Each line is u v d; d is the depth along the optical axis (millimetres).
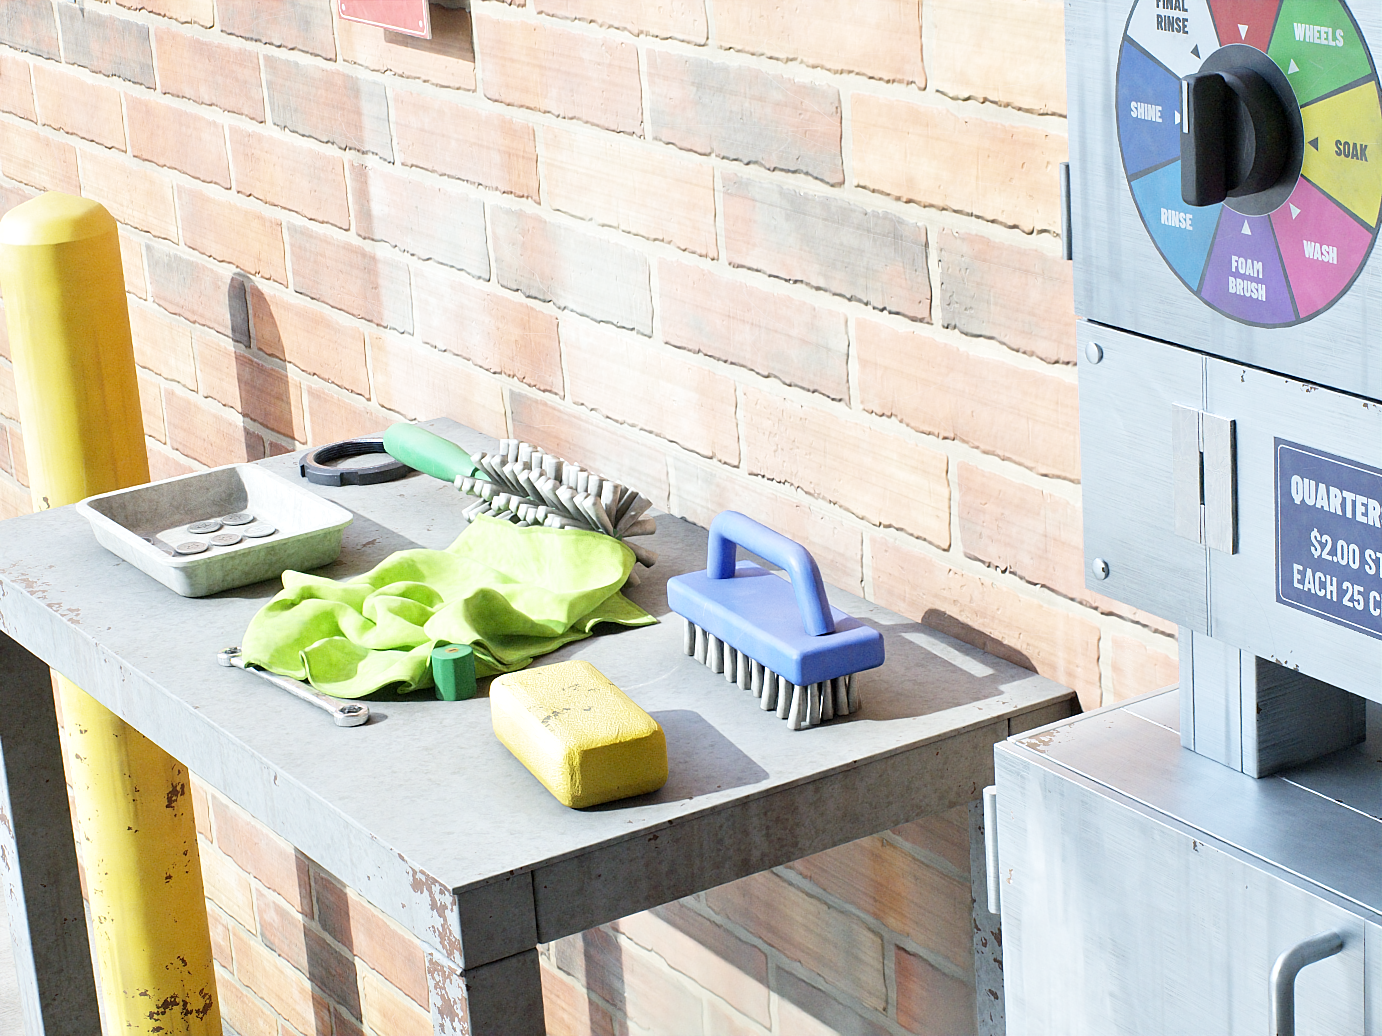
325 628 2130
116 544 2327
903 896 2189
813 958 2318
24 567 2340
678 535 2302
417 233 2615
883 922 2220
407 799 1866
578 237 2377
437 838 1808
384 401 2748
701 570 2223
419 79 2547
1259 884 1487
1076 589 1933
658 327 2304
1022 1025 1691
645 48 2230
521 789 1868
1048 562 1951
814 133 2068
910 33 1950
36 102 3337
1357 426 1453
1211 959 1532
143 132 3093
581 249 2378
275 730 1988
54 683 3741
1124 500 1616
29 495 3660
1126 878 1578
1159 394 1572
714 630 2003
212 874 3412
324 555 2283
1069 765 1616
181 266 3087
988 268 1936
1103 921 1604
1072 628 1945
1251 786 1574
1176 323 1545
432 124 2545
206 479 2419
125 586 2281
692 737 1927
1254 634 1551
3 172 3480
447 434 2596
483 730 1963
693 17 2165
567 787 1821
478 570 2223
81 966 2525
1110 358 1600
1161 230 1538
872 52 1990
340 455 2553
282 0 2741
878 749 1888
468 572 2229
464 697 2015
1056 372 1900
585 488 2203
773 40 2085
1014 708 1935
